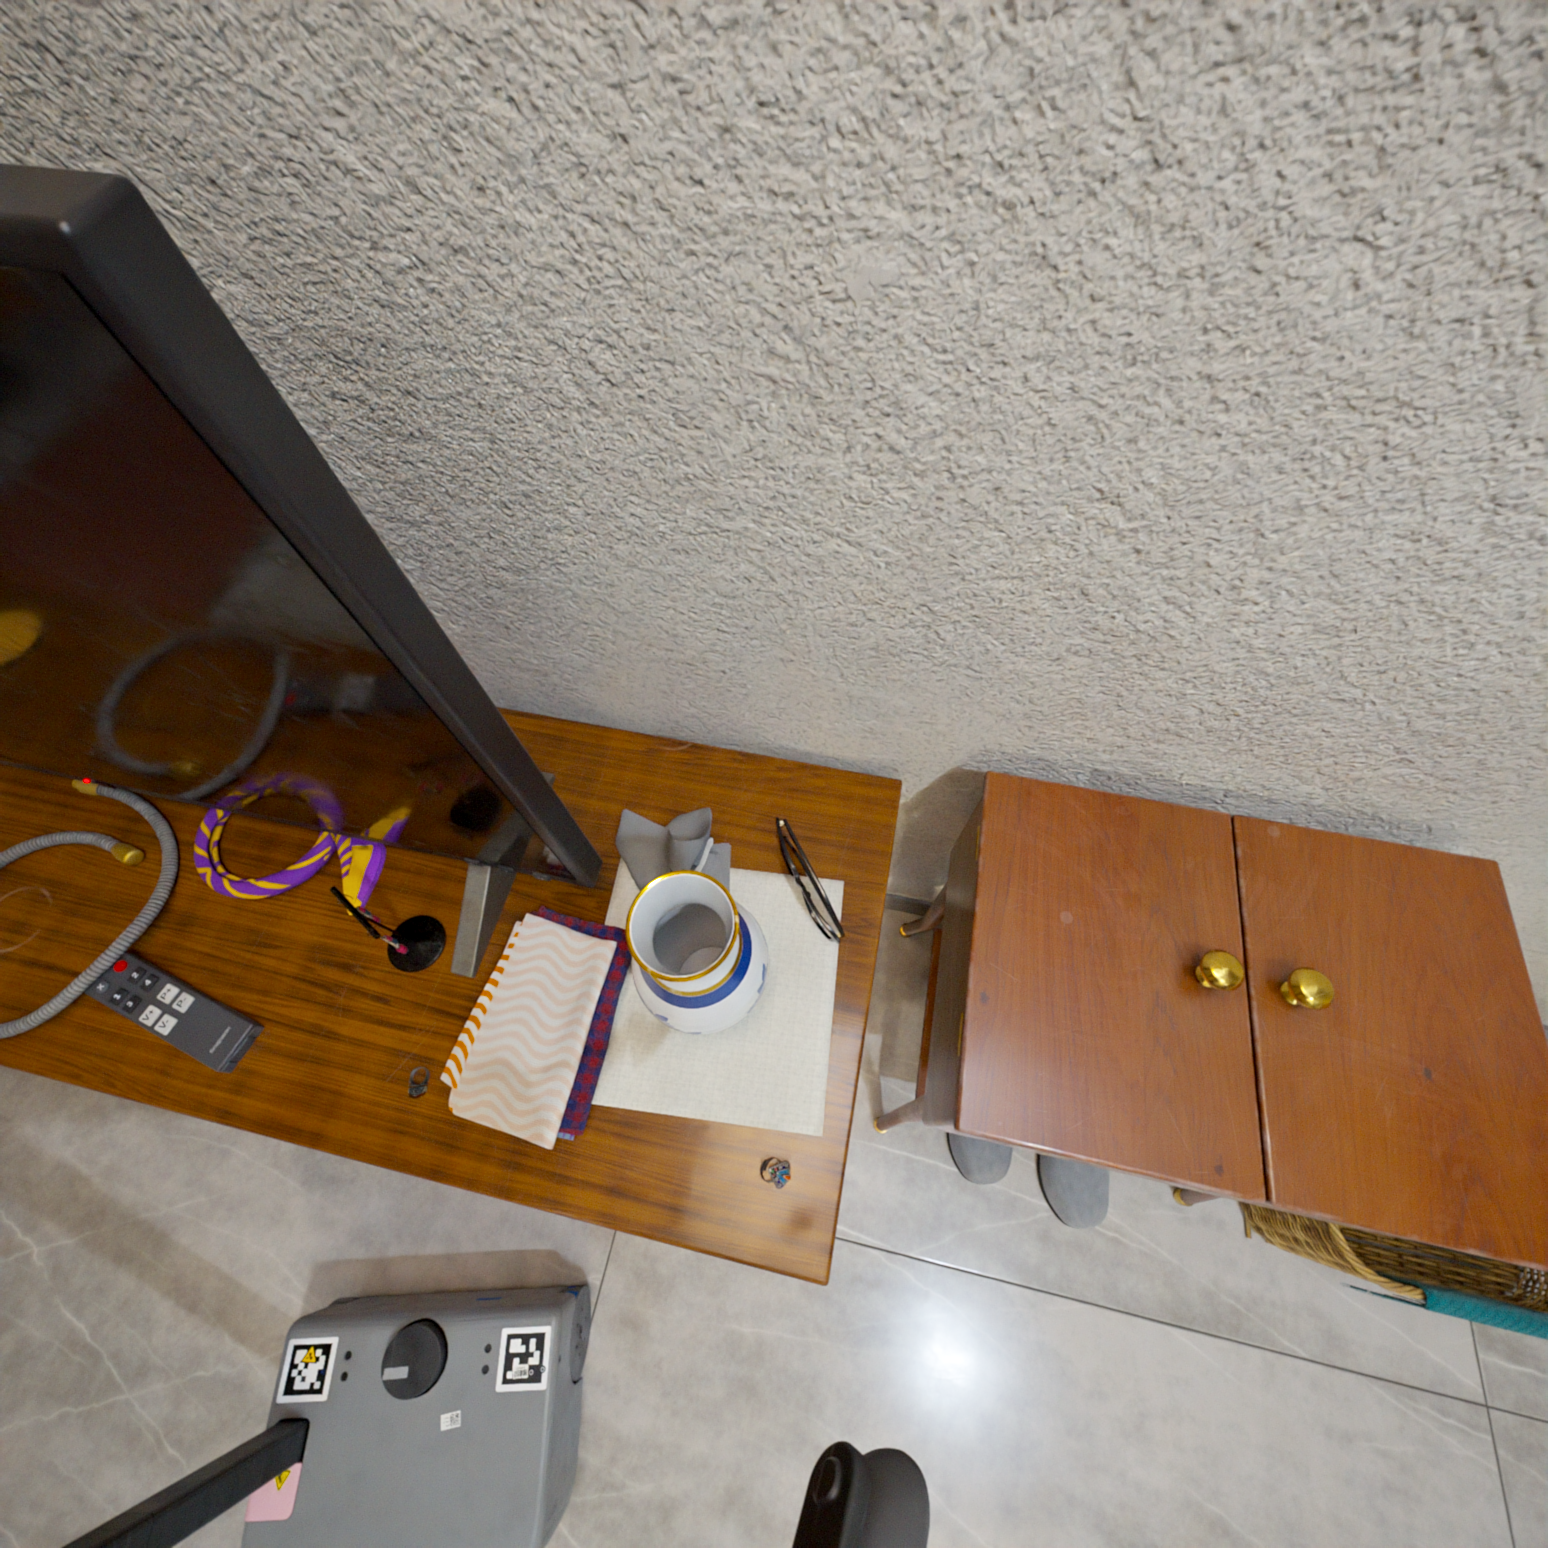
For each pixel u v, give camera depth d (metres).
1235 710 0.590
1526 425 0.352
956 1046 0.627
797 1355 0.956
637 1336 0.969
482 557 0.626
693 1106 0.631
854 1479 0.208
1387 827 0.695
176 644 0.379
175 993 0.667
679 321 0.398
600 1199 0.600
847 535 0.512
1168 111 0.280
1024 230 0.326
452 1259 1.015
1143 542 0.462
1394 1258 0.988
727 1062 0.648
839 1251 1.010
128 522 0.285
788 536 0.525
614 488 0.520
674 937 0.649
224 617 0.340
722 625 0.638
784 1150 0.614
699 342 0.407
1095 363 0.370
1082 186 0.307
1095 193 0.308
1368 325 0.330
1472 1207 0.518
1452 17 0.245
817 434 0.444
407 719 0.402
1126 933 0.617
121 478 0.261
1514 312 0.313
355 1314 0.869
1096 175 0.303
